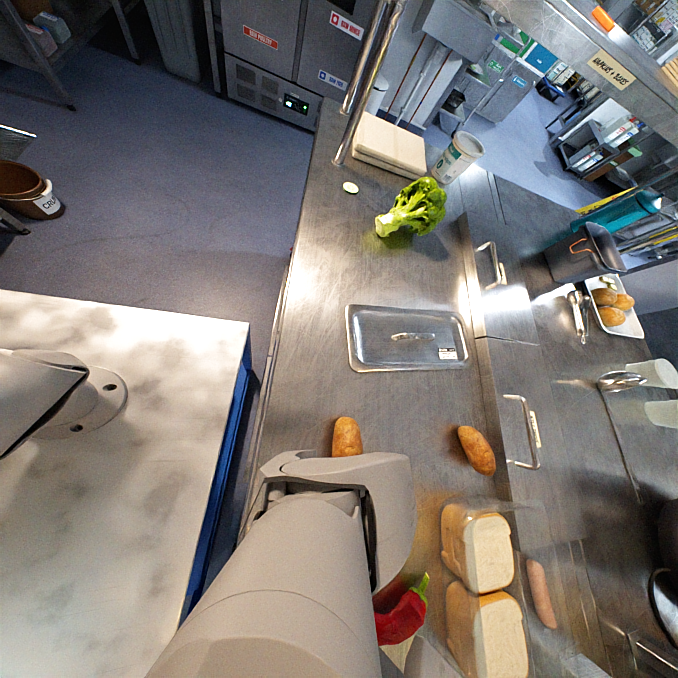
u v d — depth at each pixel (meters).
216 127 1.661
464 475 0.466
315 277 0.497
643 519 0.596
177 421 0.326
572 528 0.473
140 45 1.667
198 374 0.352
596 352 0.771
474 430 0.467
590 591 0.478
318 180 0.592
